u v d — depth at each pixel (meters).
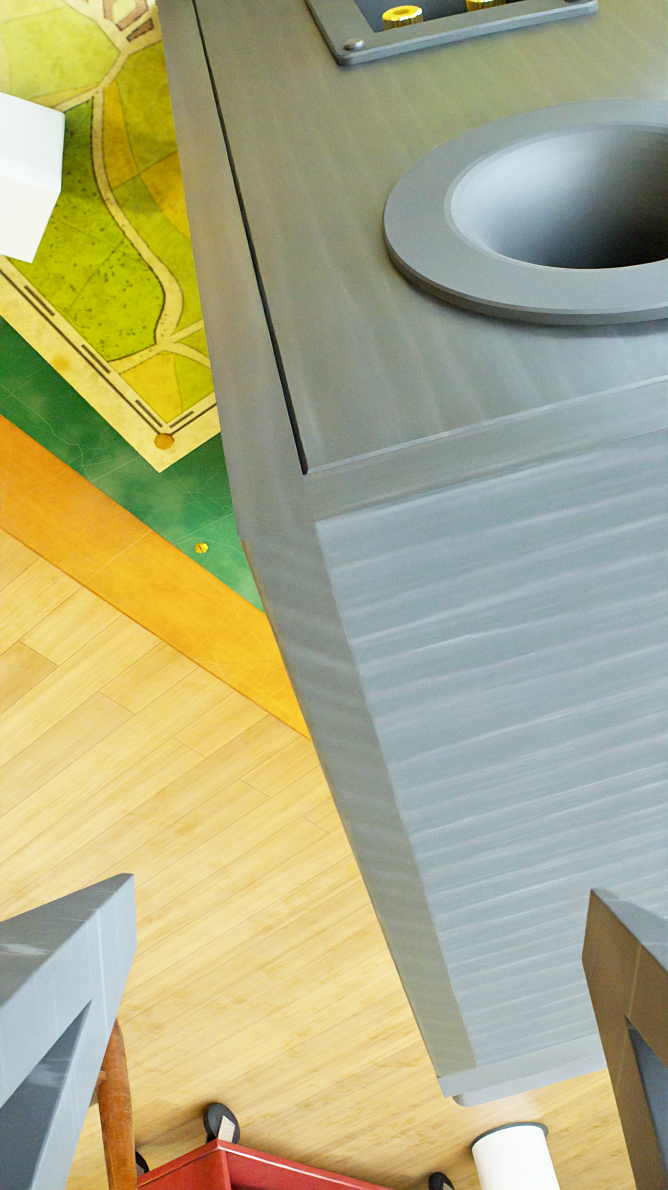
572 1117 2.755
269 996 2.081
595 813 0.264
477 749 0.241
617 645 0.228
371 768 0.238
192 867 1.782
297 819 1.752
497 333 0.220
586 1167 3.029
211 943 1.931
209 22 0.370
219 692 1.543
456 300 0.227
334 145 0.285
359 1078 2.375
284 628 0.208
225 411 0.218
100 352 0.495
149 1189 2.236
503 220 0.263
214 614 0.613
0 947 0.119
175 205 0.458
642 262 0.279
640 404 0.199
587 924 0.150
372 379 0.216
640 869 0.284
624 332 0.214
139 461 0.538
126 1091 1.827
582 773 0.253
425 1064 2.389
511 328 0.220
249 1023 2.135
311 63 0.327
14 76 0.407
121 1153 1.747
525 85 0.293
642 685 0.238
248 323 0.236
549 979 0.313
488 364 0.214
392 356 0.220
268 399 0.218
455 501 0.196
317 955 2.018
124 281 0.476
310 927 1.954
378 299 0.234
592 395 0.203
